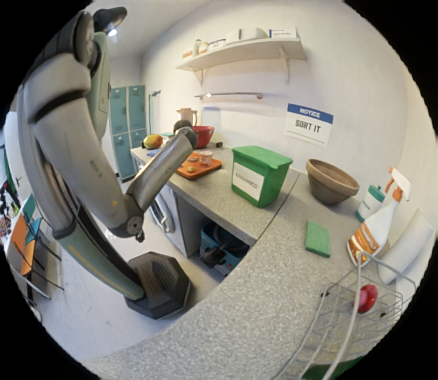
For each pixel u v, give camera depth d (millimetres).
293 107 576
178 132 378
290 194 471
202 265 1048
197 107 1069
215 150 899
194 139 366
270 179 330
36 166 78
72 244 194
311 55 329
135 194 246
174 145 322
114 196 171
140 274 671
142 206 247
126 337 318
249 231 312
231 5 298
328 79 352
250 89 697
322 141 540
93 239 305
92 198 134
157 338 90
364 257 149
